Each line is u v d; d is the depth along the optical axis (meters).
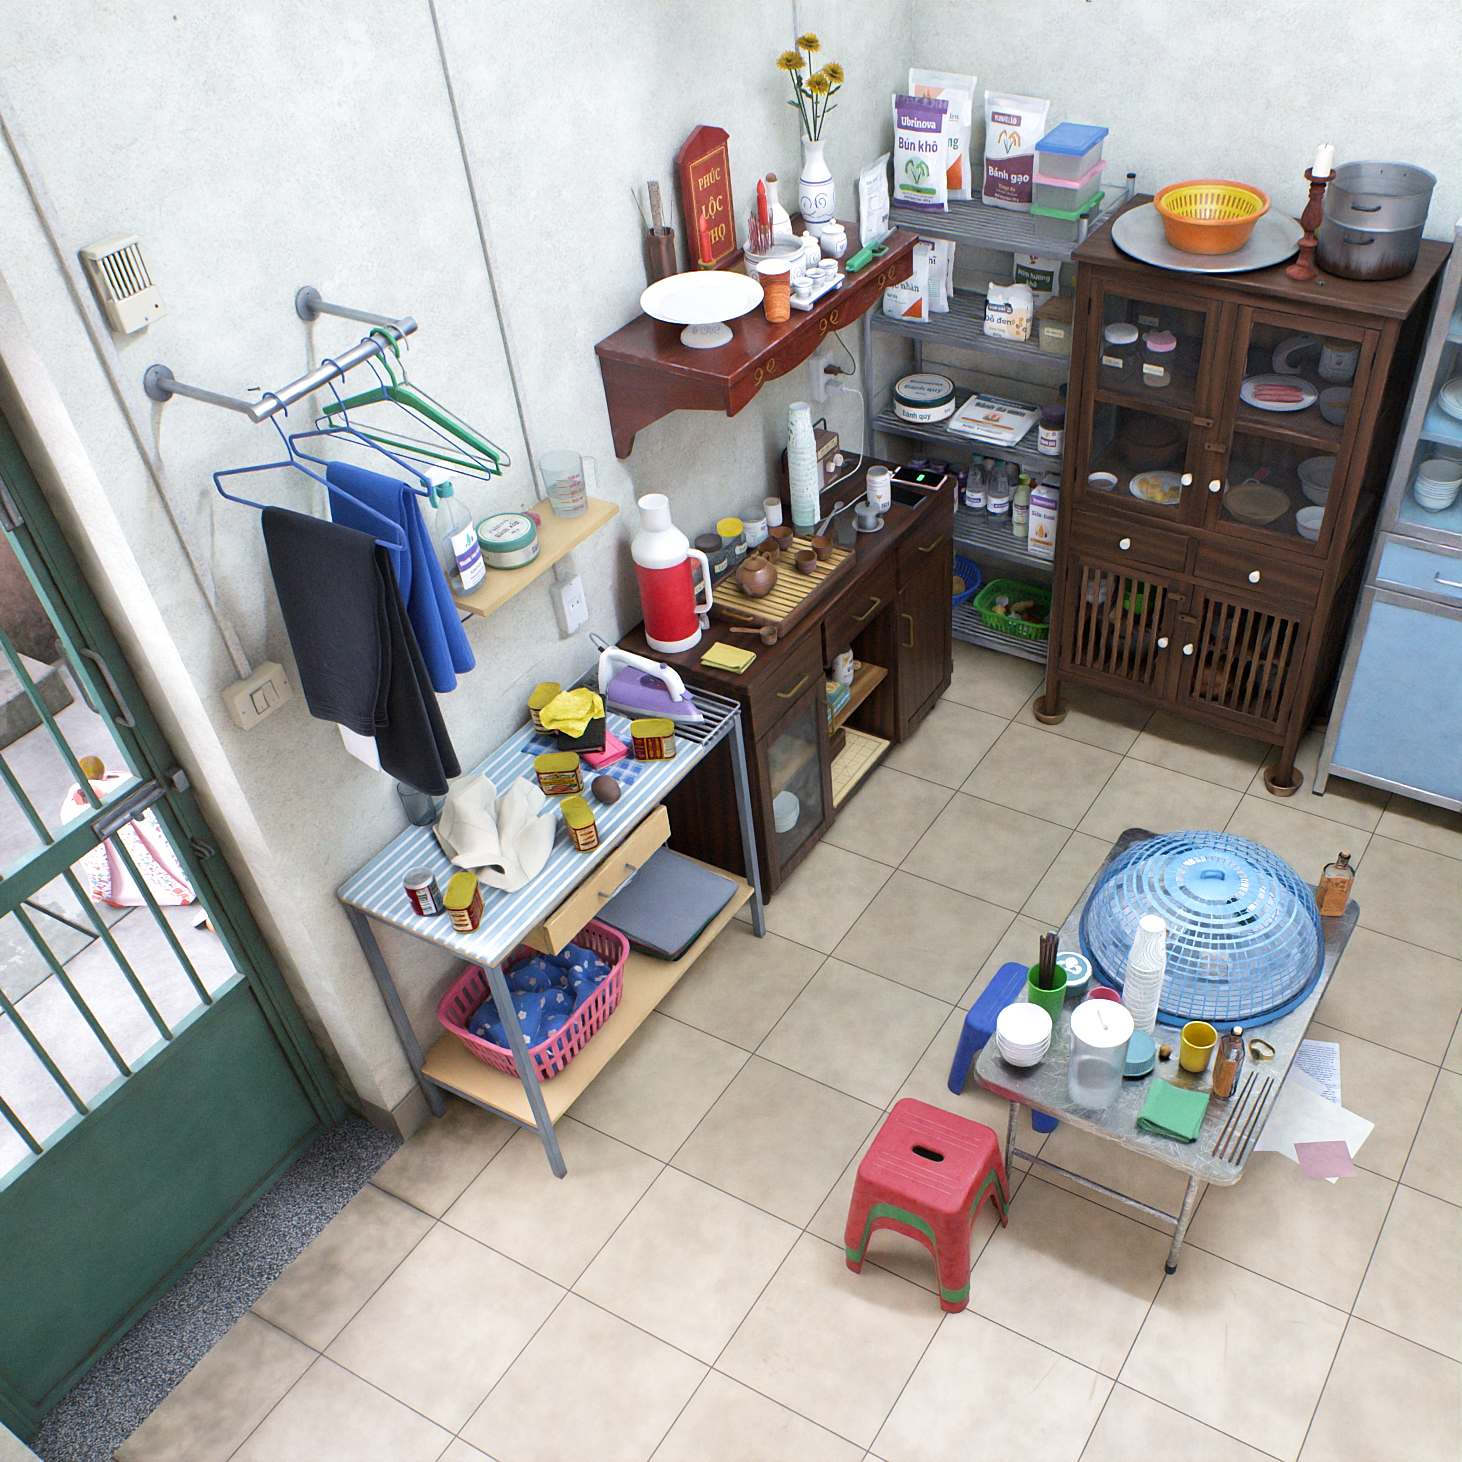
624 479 3.471
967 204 3.982
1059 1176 3.464
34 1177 2.882
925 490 4.120
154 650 2.557
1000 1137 3.549
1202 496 3.884
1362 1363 3.105
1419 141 3.475
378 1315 3.269
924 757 4.575
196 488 2.438
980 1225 3.377
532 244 2.932
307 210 2.442
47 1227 2.955
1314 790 4.376
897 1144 3.111
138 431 2.294
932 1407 3.070
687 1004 3.887
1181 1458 2.975
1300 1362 3.112
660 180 3.211
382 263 2.618
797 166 3.655
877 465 4.229
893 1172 3.061
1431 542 3.657
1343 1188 3.412
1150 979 3.011
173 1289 3.334
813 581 3.738
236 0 2.204
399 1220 3.443
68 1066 3.812
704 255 3.261
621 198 3.119
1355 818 4.306
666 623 3.546
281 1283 3.335
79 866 4.359
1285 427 3.656
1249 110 3.618
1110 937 3.366
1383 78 3.427
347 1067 3.462
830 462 4.095
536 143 2.847
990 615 4.706
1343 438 3.586
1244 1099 3.034
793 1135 3.575
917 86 3.855
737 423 3.818
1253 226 3.522
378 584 2.408
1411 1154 3.472
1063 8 3.679
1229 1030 3.165
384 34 2.456
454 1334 3.229
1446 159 3.471
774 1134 3.579
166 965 4.056
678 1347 3.188
